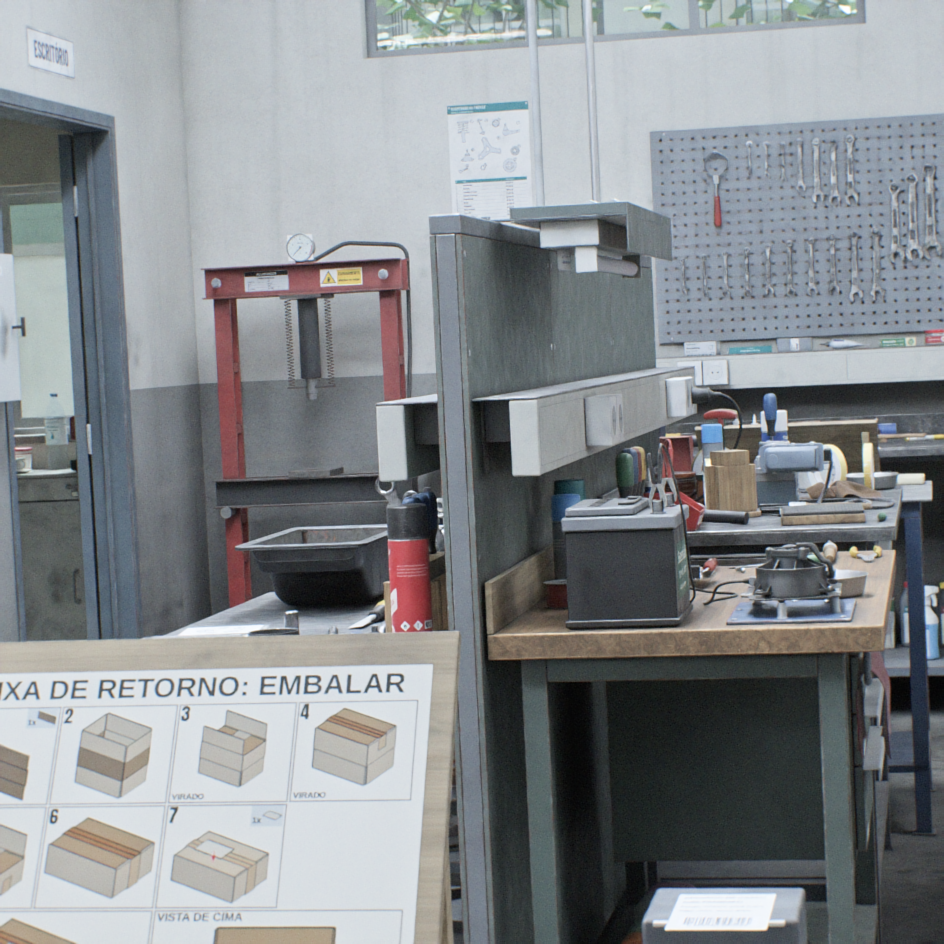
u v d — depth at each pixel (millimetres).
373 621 4313
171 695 2014
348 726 1971
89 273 8201
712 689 4337
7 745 2020
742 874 5082
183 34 8986
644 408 5039
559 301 4613
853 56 8543
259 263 8988
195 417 8999
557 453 3861
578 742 4645
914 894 5574
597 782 4876
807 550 3738
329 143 8910
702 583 4241
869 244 8554
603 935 5330
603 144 8725
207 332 9041
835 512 4982
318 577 4575
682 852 4366
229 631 4275
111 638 8269
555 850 3760
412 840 1913
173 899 1927
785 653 3642
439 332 3687
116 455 8224
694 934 1878
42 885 1953
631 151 8708
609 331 5311
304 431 8997
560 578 4152
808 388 8645
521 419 3692
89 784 1989
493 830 3748
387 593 3859
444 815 1919
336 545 4435
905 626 8500
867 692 4558
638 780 4372
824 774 3672
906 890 5617
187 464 8882
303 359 8616
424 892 1892
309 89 8911
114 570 8239
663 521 3689
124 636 8260
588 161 8739
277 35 8920
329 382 8626
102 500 8243
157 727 2002
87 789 1987
